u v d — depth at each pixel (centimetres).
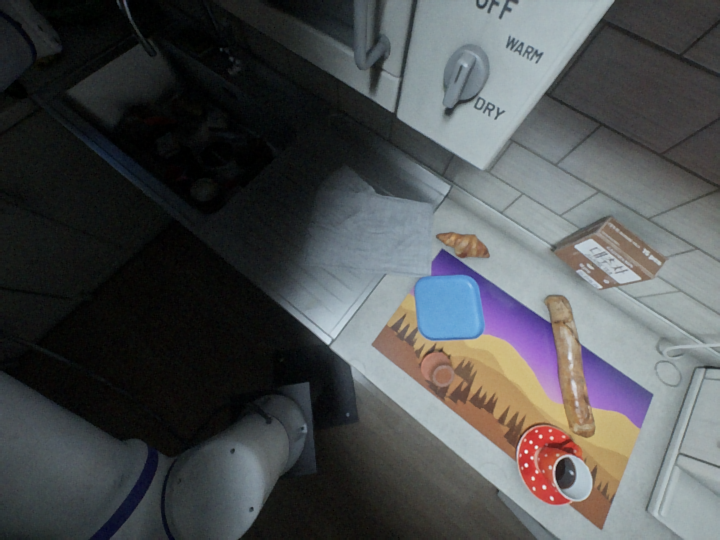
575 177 49.6
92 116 92.6
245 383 137.4
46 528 32.4
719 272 46.6
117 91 94.3
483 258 70.9
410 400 60.0
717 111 32.4
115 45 90.5
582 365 60.0
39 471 31.6
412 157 73.3
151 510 40.2
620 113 38.3
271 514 121.3
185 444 49.1
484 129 21.6
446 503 124.4
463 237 67.9
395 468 128.1
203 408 133.4
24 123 87.0
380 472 127.4
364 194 73.7
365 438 131.5
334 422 132.0
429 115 23.9
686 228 44.5
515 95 18.2
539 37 15.1
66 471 33.6
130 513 37.9
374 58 20.9
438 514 123.1
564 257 56.8
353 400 135.2
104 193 118.8
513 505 111.3
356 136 80.8
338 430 132.2
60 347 140.1
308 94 79.9
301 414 66.9
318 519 121.3
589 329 66.0
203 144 103.8
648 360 64.2
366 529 120.7
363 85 26.1
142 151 101.6
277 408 63.3
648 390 62.1
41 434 32.4
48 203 104.8
